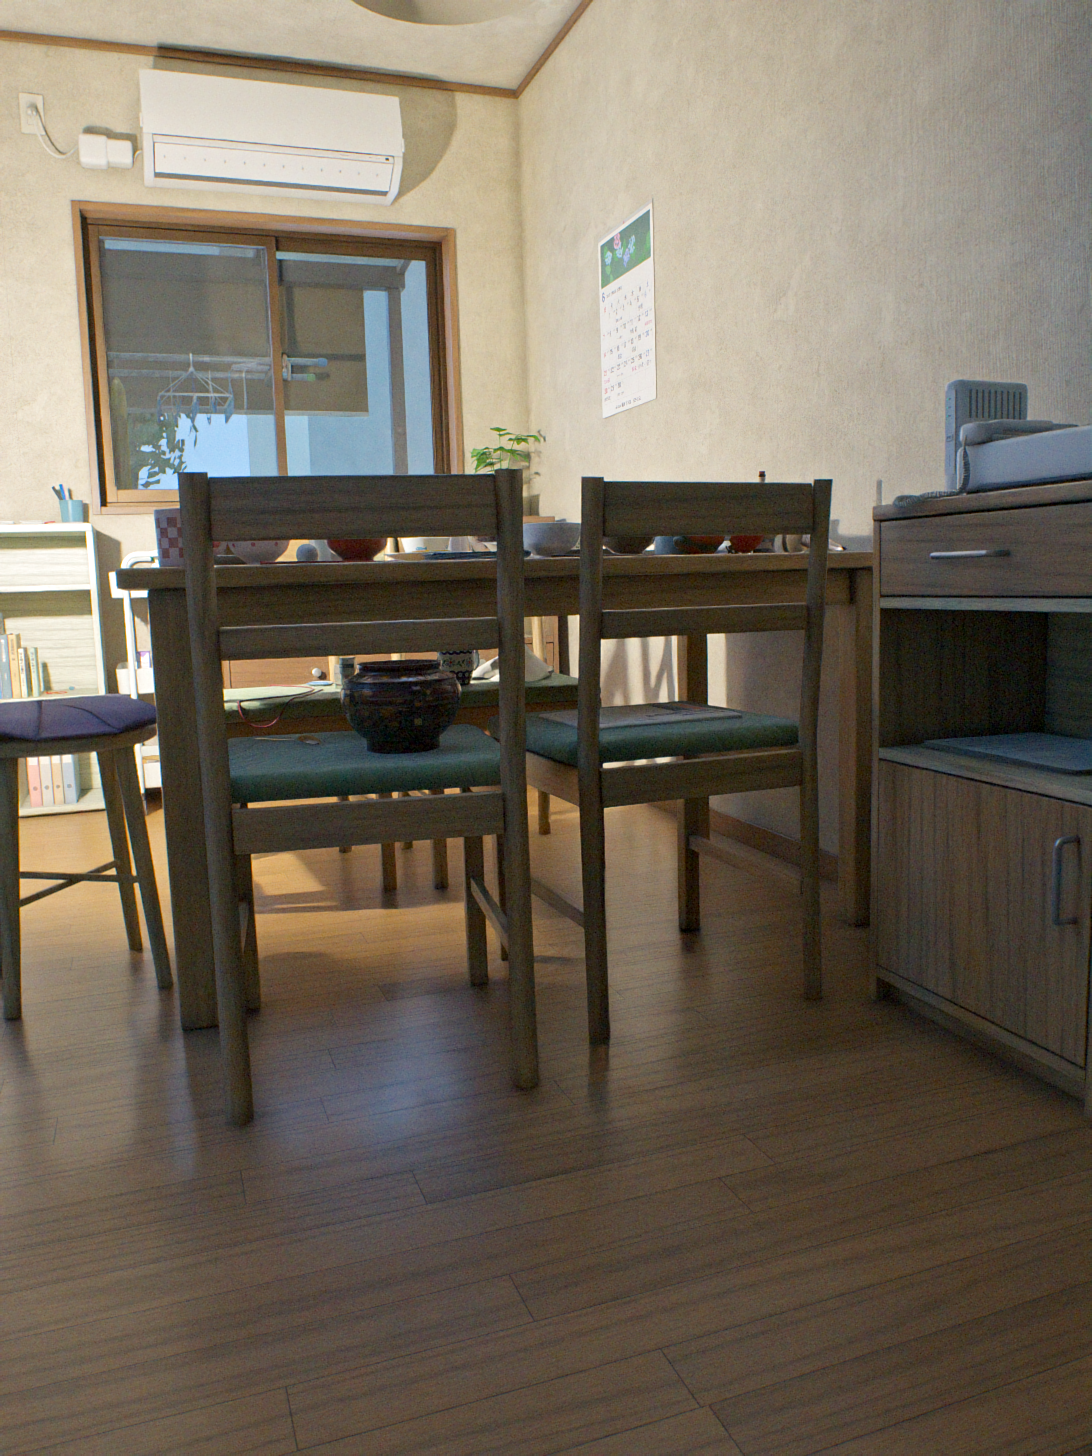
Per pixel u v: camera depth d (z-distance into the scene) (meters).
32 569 3.516
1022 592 1.367
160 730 1.618
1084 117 1.626
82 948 2.089
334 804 1.380
